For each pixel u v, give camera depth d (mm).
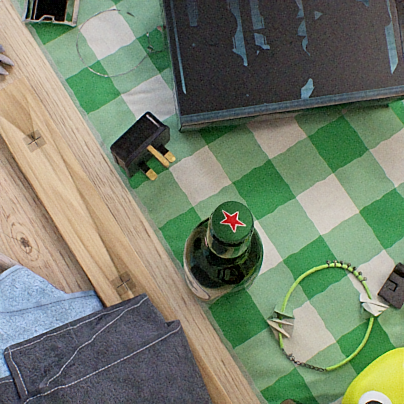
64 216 569
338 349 569
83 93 614
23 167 578
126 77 619
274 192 598
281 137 610
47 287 548
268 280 581
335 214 595
